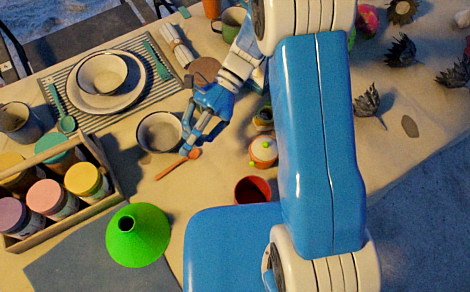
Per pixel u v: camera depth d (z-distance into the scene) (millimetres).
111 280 710
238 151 849
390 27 1039
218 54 992
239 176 818
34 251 739
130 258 706
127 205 781
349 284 365
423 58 983
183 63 940
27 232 699
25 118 886
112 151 850
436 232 1463
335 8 314
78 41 1385
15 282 710
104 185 736
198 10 1075
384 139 863
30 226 696
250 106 909
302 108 333
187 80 624
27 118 800
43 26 2030
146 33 1025
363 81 946
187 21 1053
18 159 702
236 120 889
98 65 935
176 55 961
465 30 1032
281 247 382
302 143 339
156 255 725
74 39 1390
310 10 312
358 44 1008
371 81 946
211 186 807
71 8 2099
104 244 744
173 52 979
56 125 879
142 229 688
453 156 1628
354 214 350
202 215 561
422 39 1018
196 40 1017
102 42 1383
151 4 2111
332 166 345
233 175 819
